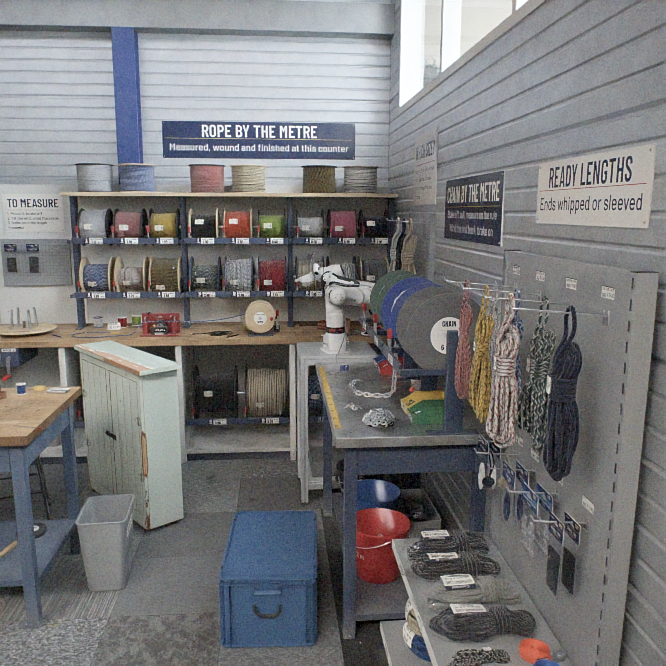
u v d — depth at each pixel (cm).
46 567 289.2
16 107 489.3
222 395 471.8
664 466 153.0
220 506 395.2
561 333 191.0
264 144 509.7
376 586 291.7
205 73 496.5
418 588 221.4
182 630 277.4
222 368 522.0
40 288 497.4
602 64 179.2
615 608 166.2
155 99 497.3
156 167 506.5
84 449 464.5
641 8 159.5
